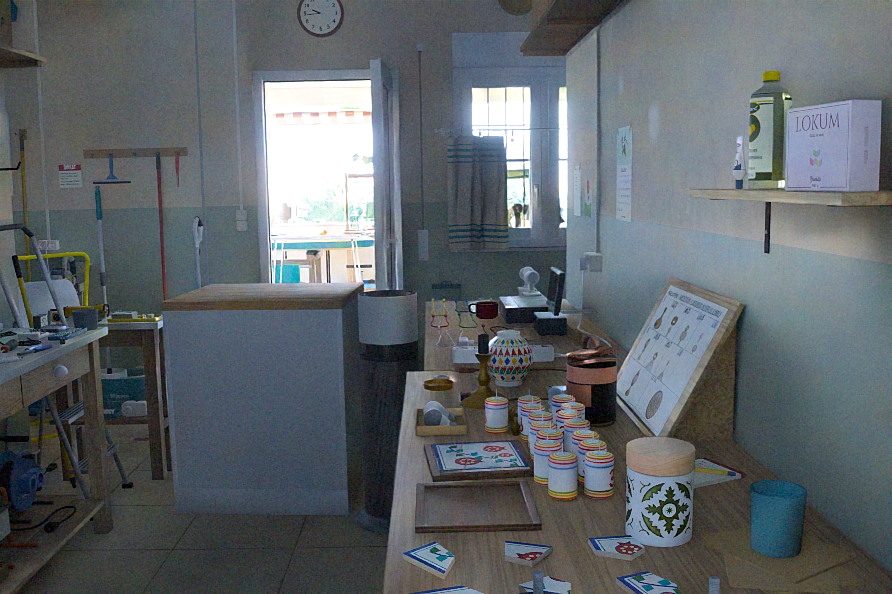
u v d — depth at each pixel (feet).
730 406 5.787
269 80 18.254
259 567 10.360
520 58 18.196
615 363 6.396
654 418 6.006
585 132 11.221
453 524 4.363
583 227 11.519
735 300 5.806
